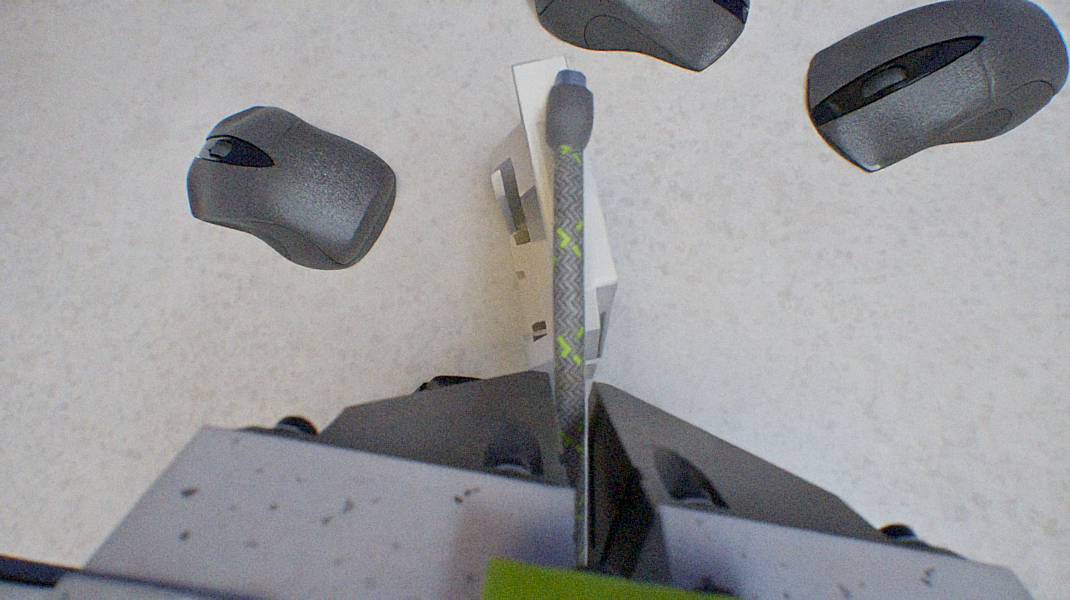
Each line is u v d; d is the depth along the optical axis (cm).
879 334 26.5
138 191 30.9
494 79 30.8
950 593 6.6
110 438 28.1
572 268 12.1
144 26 33.2
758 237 27.9
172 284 29.6
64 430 28.3
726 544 6.6
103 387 28.7
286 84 31.6
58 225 30.8
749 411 26.2
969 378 25.8
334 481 6.4
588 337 16.5
